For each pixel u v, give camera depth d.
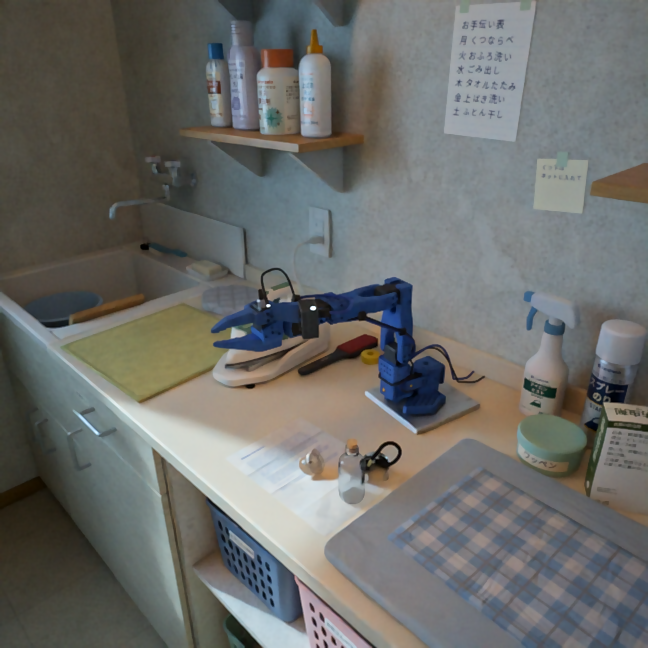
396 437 0.962
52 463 1.805
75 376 1.207
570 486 0.846
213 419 1.019
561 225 0.942
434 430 0.979
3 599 1.658
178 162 1.648
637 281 0.882
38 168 1.755
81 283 1.889
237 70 1.232
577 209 0.913
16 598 1.660
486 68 0.949
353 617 0.663
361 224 1.276
